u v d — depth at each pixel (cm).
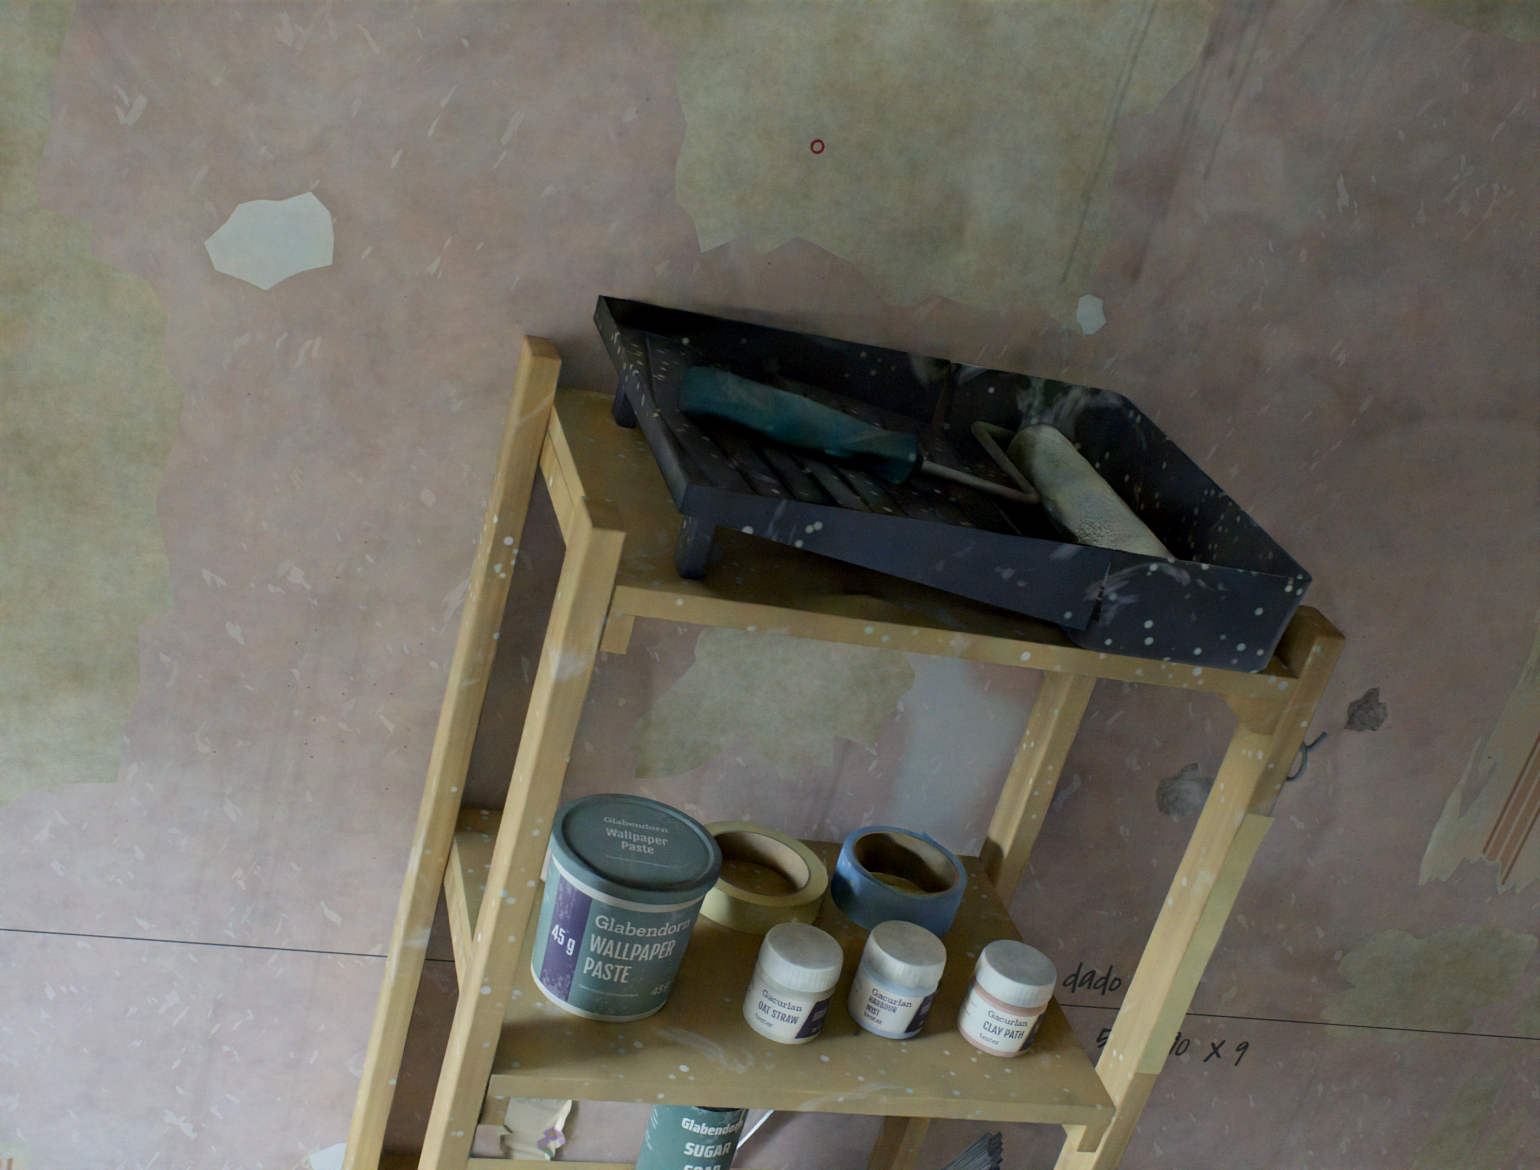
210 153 113.5
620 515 108.0
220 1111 146.2
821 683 140.4
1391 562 147.0
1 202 112.1
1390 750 155.8
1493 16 127.9
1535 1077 178.4
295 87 112.8
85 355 117.3
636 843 119.3
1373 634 149.9
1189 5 122.8
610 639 101.3
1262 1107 172.0
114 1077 142.5
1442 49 128.2
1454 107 130.3
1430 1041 172.9
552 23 114.4
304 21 111.3
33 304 115.2
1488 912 167.0
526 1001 119.7
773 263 124.6
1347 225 132.7
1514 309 138.9
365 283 119.2
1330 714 152.6
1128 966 160.3
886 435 113.4
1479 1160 182.1
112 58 109.8
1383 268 134.9
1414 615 149.9
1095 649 107.7
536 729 103.7
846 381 127.8
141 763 131.1
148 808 132.8
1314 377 137.8
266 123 113.4
